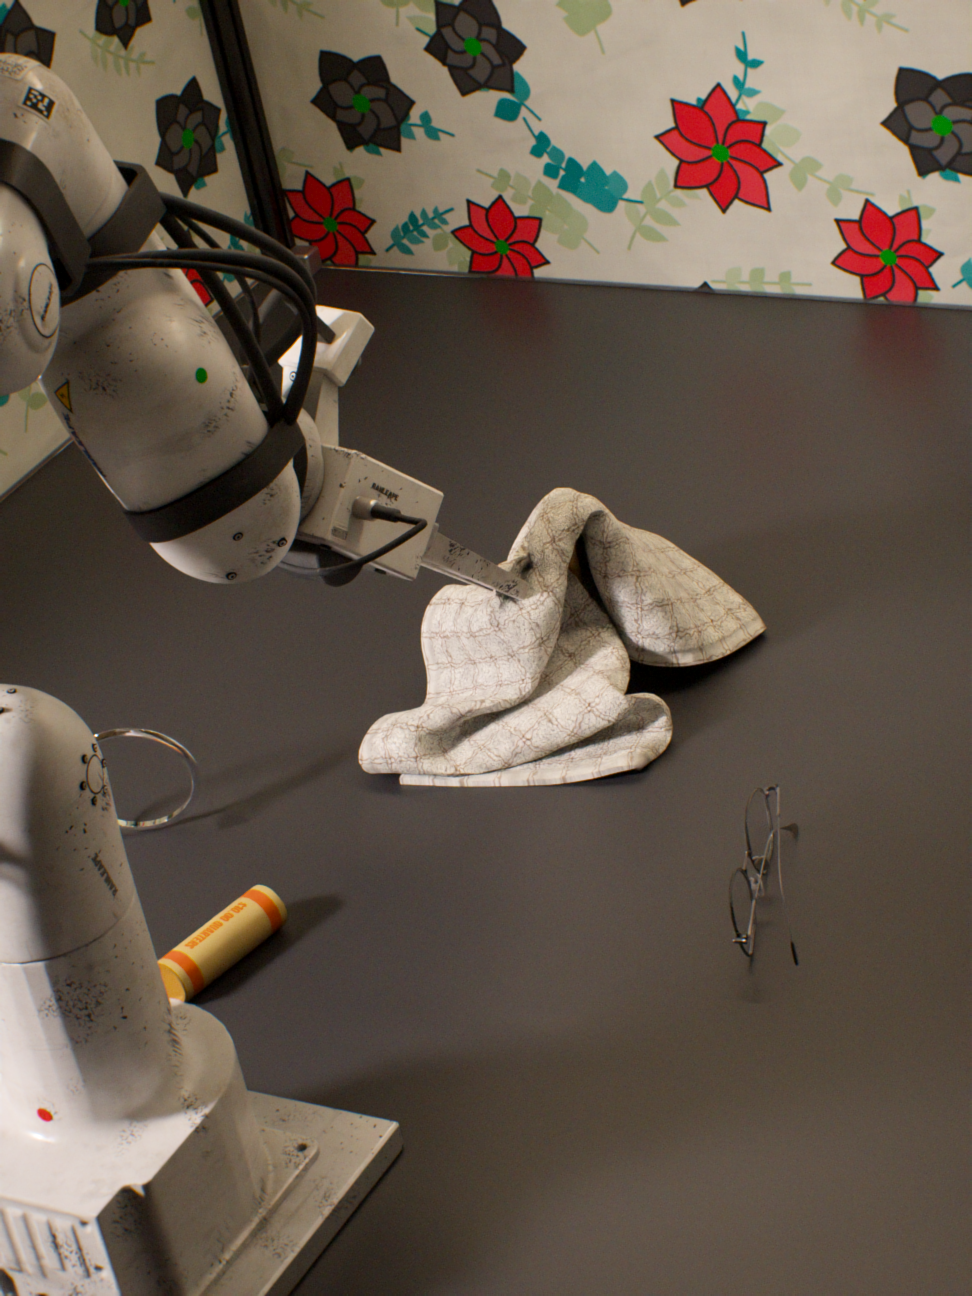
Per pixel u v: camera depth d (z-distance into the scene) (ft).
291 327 5.080
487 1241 4.874
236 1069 4.863
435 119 7.591
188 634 6.577
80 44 7.289
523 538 6.010
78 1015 4.655
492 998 5.377
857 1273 4.676
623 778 5.859
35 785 4.477
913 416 6.815
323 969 5.529
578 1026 5.274
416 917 5.609
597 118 7.375
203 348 4.822
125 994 4.686
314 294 4.994
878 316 7.235
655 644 6.028
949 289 7.180
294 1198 4.952
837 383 7.000
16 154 4.468
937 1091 4.982
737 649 6.161
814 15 6.968
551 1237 4.856
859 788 5.702
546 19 7.295
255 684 6.364
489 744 5.924
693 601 6.122
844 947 5.326
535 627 5.921
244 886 5.781
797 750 5.837
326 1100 5.227
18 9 7.091
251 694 6.335
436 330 7.575
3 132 4.486
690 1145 4.977
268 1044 5.379
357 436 7.188
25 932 4.570
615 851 5.671
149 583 6.787
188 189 7.698
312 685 6.323
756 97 7.147
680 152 7.319
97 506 7.124
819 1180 4.858
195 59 7.663
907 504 6.510
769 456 6.778
